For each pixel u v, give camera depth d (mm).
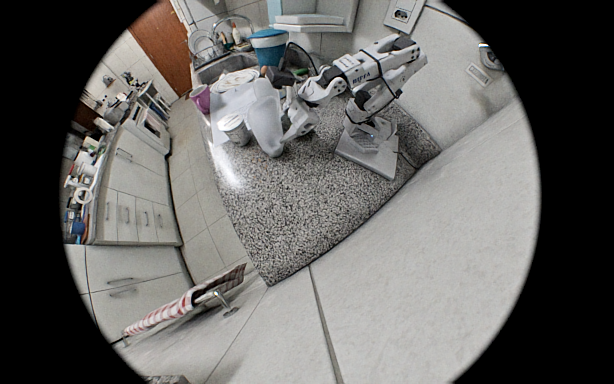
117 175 521
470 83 94
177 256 959
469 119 134
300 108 184
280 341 63
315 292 121
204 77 627
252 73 431
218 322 142
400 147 323
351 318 57
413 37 121
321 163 305
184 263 996
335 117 353
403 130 302
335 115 356
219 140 336
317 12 200
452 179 99
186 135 1514
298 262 242
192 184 1259
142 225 643
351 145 302
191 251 1040
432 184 141
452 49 81
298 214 271
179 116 1706
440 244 56
